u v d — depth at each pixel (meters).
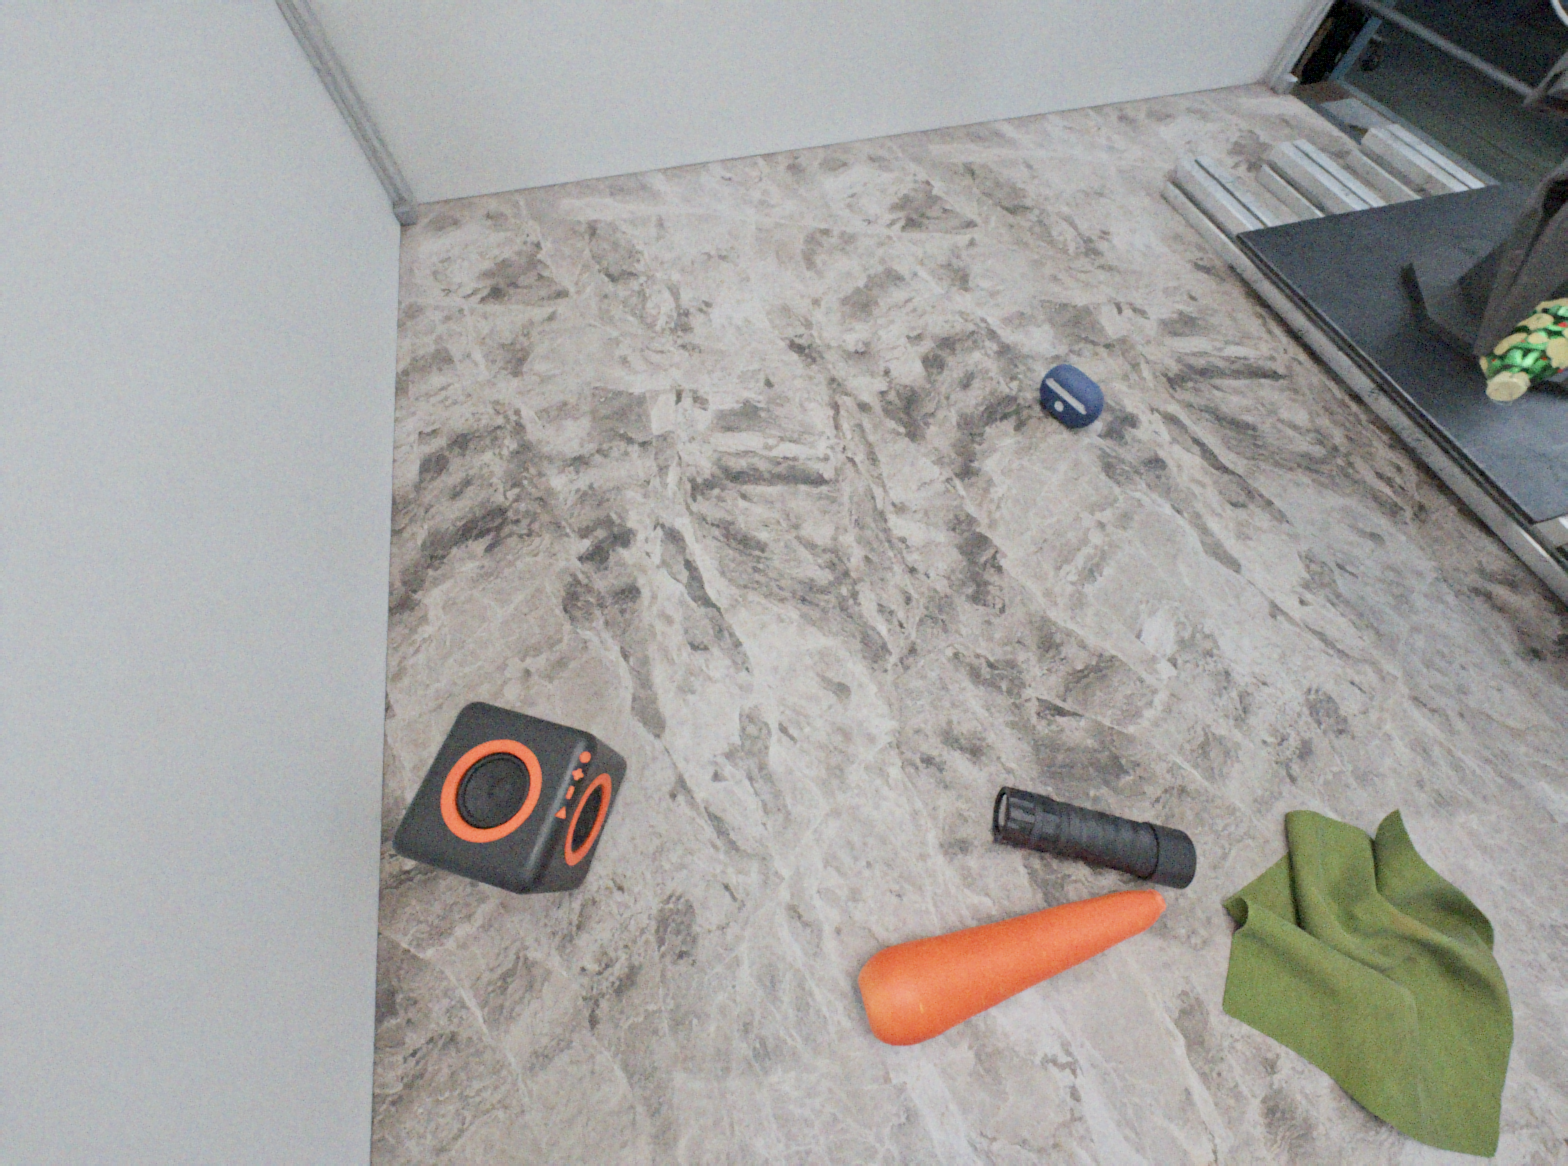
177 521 0.285
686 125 0.697
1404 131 0.719
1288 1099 0.320
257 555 0.330
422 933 0.350
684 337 0.591
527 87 0.625
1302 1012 0.336
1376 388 0.550
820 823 0.382
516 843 0.296
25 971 0.189
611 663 0.430
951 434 0.537
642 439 0.529
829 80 0.698
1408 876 0.342
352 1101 0.301
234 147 0.403
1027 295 0.628
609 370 0.568
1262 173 0.727
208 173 0.370
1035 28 0.712
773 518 0.491
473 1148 0.306
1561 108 0.250
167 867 0.240
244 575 0.318
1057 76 0.768
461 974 0.341
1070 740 0.409
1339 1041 0.324
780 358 0.579
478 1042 0.327
